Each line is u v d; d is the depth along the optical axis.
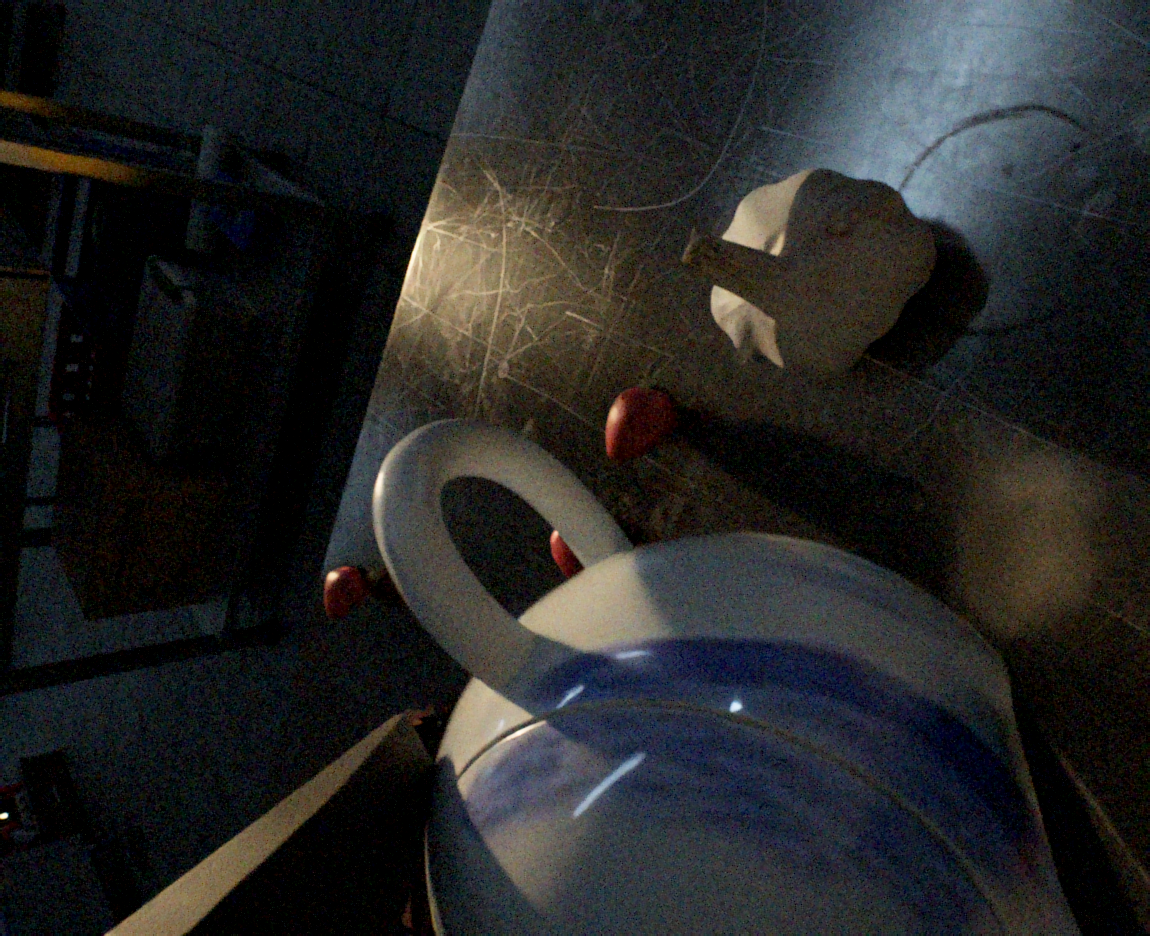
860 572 0.090
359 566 0.400
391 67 1.721
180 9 2.538
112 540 1.789
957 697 0.076
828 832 0.067
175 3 2.568
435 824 0.093
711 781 0.071
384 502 0.093
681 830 0.070
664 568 0.092
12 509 1.480
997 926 0.067
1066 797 0.057
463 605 0.089
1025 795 0.073
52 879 2.945
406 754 0.097
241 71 2.226
